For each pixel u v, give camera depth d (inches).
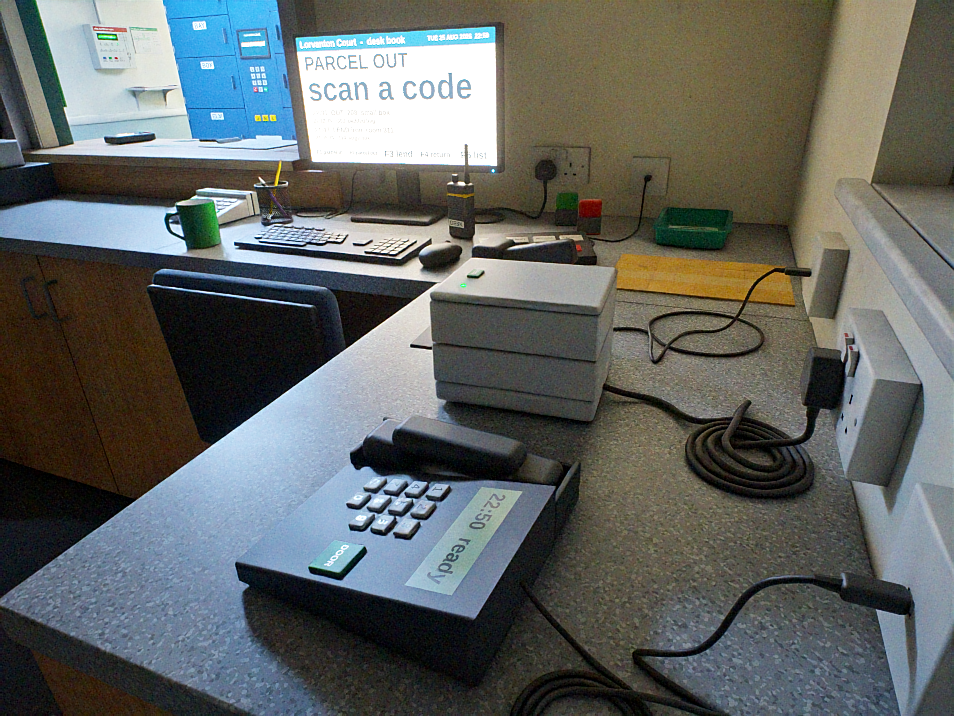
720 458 22.20
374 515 18.27
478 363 25.67
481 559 15.45
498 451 19.33
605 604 16.90
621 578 17.74
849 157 31.15
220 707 14.60
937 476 14.36
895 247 16.93
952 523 11.35
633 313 36.51
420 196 63.10
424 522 17.48
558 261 32.98
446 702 14.42
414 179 61.88
